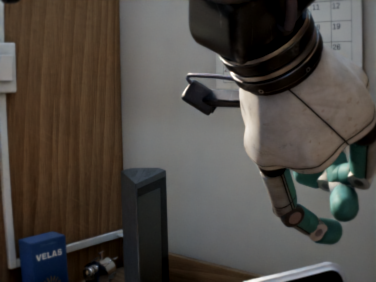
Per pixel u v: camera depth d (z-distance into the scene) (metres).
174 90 0.923
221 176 0.877
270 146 0.338
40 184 0.882
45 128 0.883
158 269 0.814
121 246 1.030
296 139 0.327
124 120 1.009
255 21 0.285
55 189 0.906
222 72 0.843
